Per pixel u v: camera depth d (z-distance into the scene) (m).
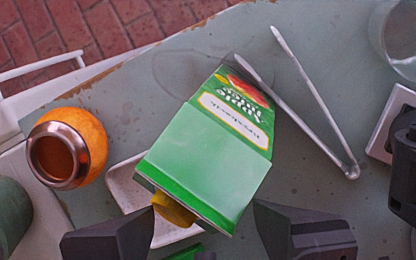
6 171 0.567
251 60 0.452
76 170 0.429
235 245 0.516
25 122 0.517
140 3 1.310
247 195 0.270
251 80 0.458
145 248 0.247
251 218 0.502
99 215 0.536
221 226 0.250
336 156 0.453
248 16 0.439
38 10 1.369
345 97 0.446
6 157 0.561
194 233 0.502
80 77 0.762
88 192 0.529
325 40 0.433
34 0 1.360
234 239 0.514
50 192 0.565
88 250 0.198
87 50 1.381
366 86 0.439
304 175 0.477
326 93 0.448
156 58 0.467
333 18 0.425
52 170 0.451
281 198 0.489
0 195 0.510
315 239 0.193
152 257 0.541
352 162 0.440
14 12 1.383
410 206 0.315
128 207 0.518
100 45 1.369
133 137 0.498
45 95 0.638
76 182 0.439
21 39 1.408
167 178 0.257
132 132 0.496
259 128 0.331
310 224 0.197
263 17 0.437
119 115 0.493
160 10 1.307
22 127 0.520
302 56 0.442
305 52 0.440
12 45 1.420
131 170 0.505
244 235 0.510
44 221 0.579
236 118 0.315
